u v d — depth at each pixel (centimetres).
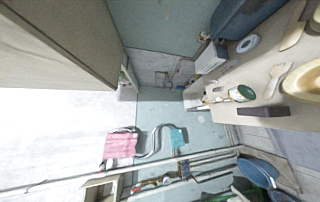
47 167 56.9
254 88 23.6
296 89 14.9
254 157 85.5
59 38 12.5
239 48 26.2
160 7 27.2
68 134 65.1
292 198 61.1
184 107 95.6
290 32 17.0
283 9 18.3
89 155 64.4
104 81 24.4
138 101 88.0
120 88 87.5
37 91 68.7
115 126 75.2
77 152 63.2
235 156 91.3
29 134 59.6
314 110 14.9
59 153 60.5
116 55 32.2
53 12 11.8
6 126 58.0
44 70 16.8
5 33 9.6
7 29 9.2
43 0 10.7
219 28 23.0
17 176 52.5
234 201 60.7
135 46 41.8
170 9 27.8
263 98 21.2
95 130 70.4
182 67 61.0
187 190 73.9
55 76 19.3
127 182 65.2
